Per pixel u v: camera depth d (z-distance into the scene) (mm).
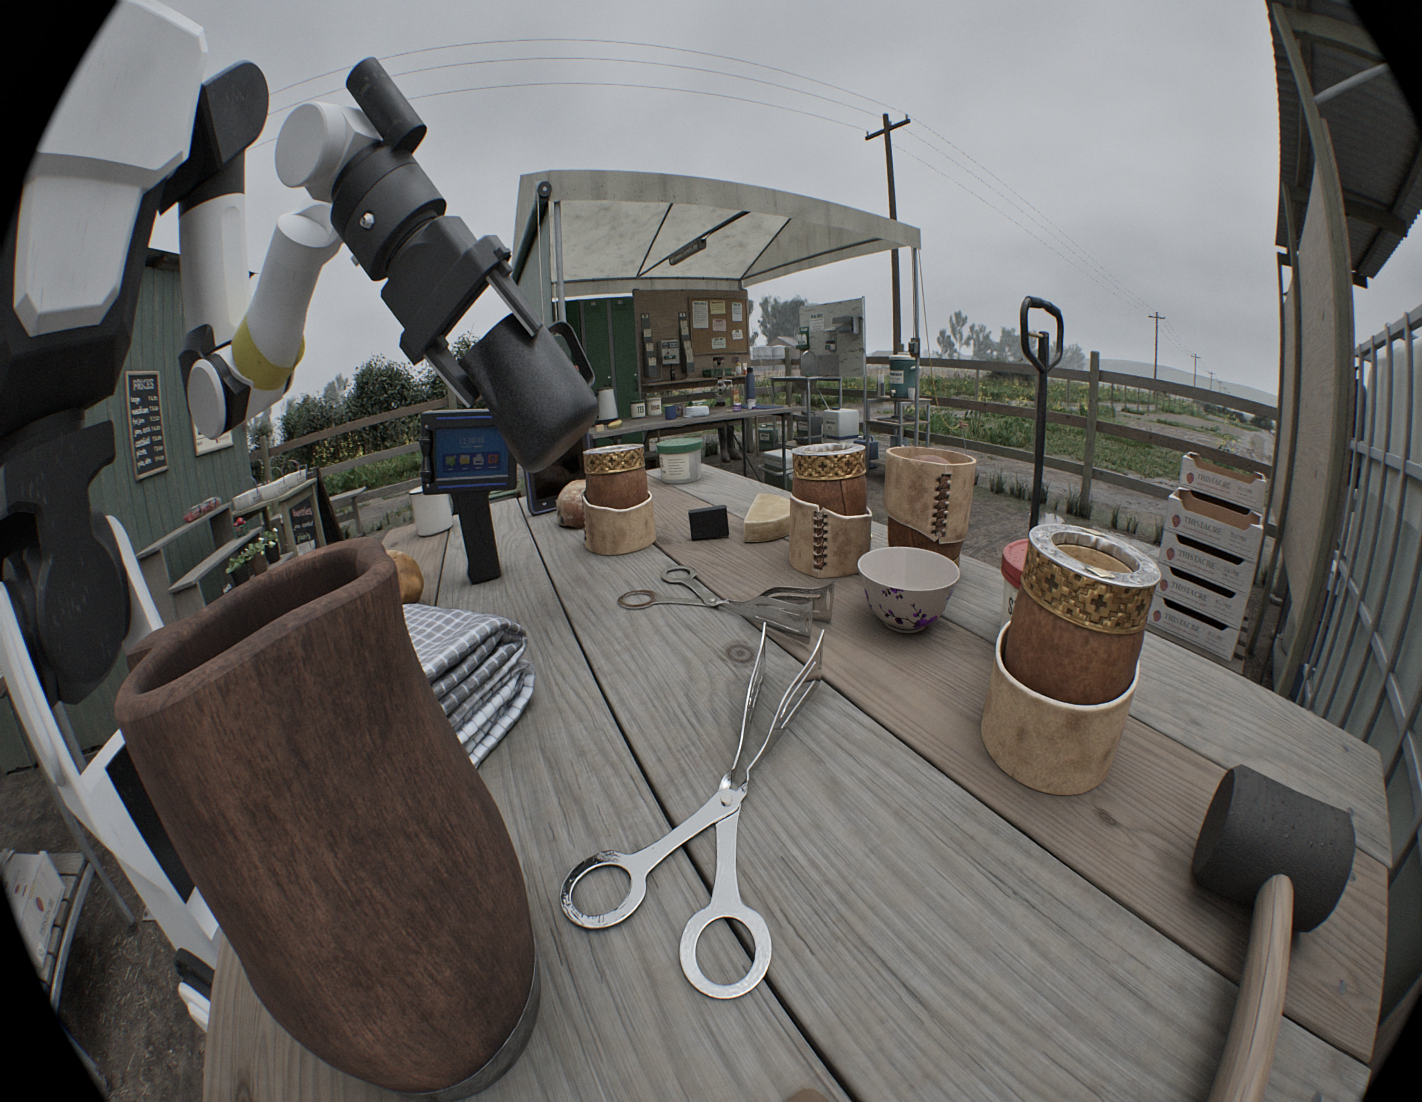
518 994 127
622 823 253
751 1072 132
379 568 95
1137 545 2731
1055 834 209
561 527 790
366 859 83
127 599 157
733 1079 130
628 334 4741
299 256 257
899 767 279
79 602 94
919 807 248
